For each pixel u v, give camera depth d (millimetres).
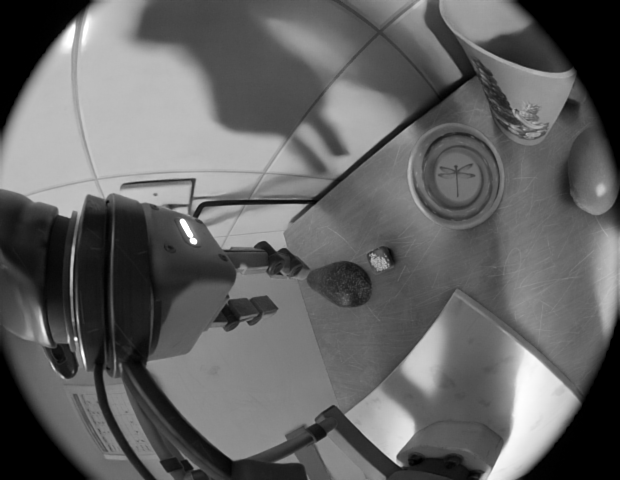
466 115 126
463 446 80
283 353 747
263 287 815
